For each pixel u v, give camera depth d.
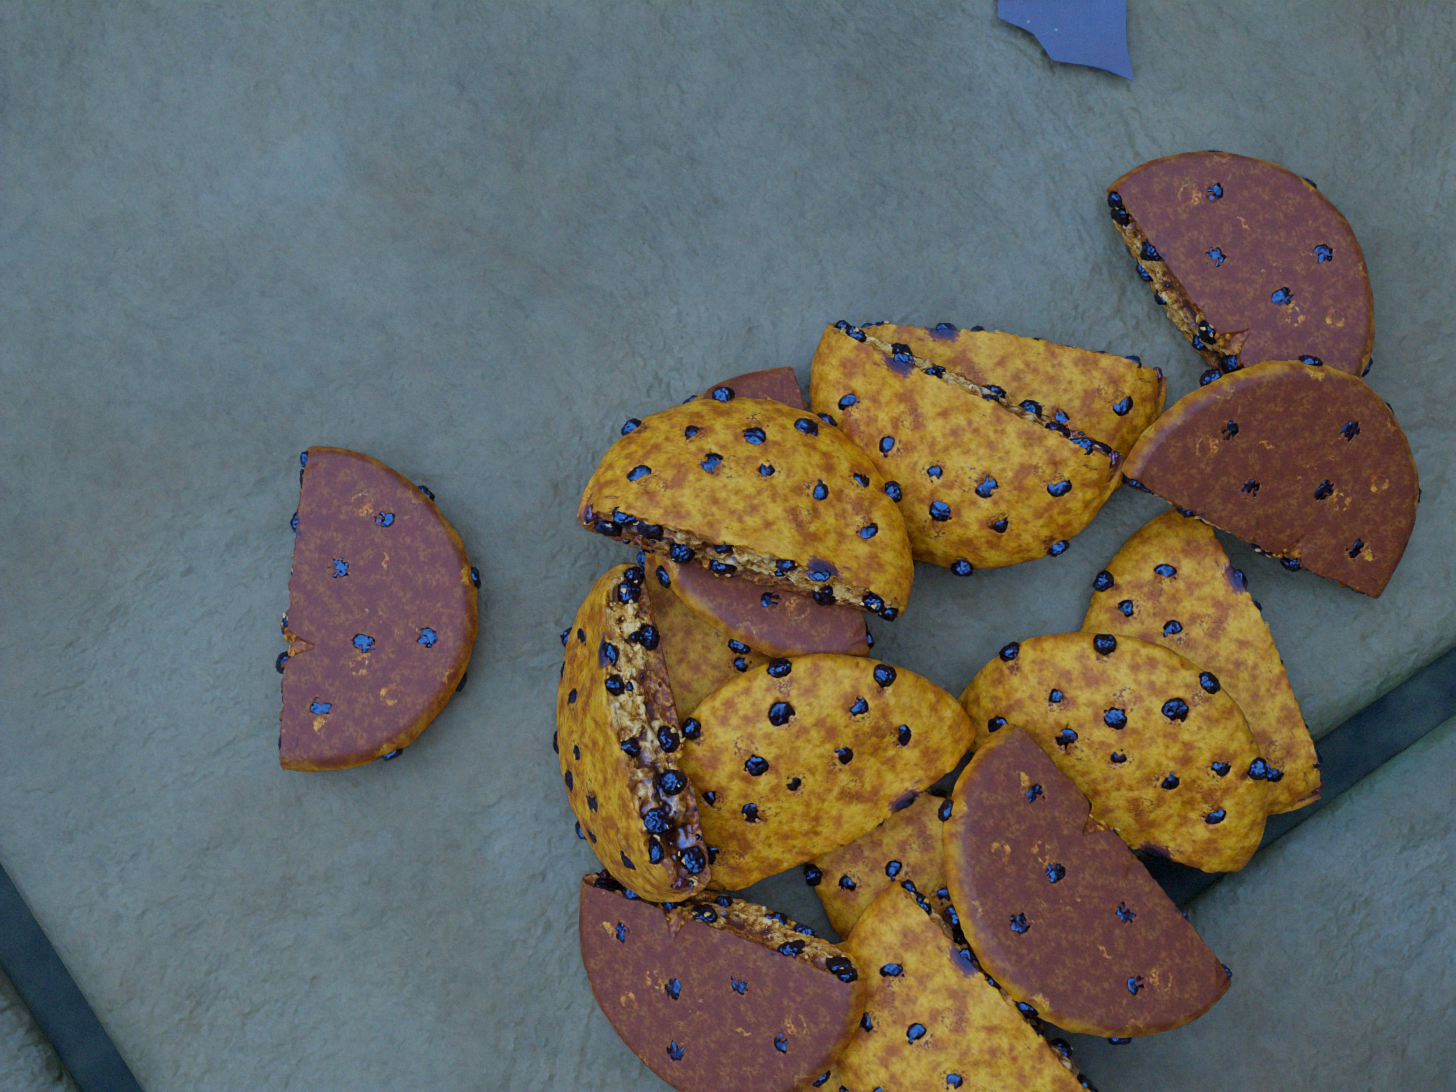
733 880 0.509
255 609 0.539
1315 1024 0.530
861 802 0.497
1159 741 0.498
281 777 0.535
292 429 0.544
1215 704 0.497
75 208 0.549
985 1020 0.478
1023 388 0.523
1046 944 0.480
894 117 0.551
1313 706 0.537
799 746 0.489
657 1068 0.511
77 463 0.543
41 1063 0.532
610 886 0.516
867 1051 0.486
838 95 0.552
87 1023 0.538
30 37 0.554
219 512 0.542
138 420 0.544
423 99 0.552
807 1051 0.483
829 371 0.518
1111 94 0.552
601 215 0.549
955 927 0.483
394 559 0.521
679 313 0.546
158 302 0.547
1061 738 0.506
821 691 0.488
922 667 0.538
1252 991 0.530
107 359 0.546
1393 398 0.544
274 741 0.536
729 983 0.494
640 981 0.510
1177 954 0.490
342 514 0.521
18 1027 0.532
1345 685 0.537
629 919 0.509
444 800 0.535
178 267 0.548
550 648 0.538
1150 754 0.500
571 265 0.548
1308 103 0.552
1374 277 0.547
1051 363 0.524
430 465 0.543
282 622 0.518
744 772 0.492
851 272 0.547
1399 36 0.553
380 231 0.549
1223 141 0.551
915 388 0.505
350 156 0.551
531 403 0.544
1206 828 0.507
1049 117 0.551
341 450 0.524
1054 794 0.494
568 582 0.540
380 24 0.554
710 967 0.496
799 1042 0.484
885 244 0.548
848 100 0.552
